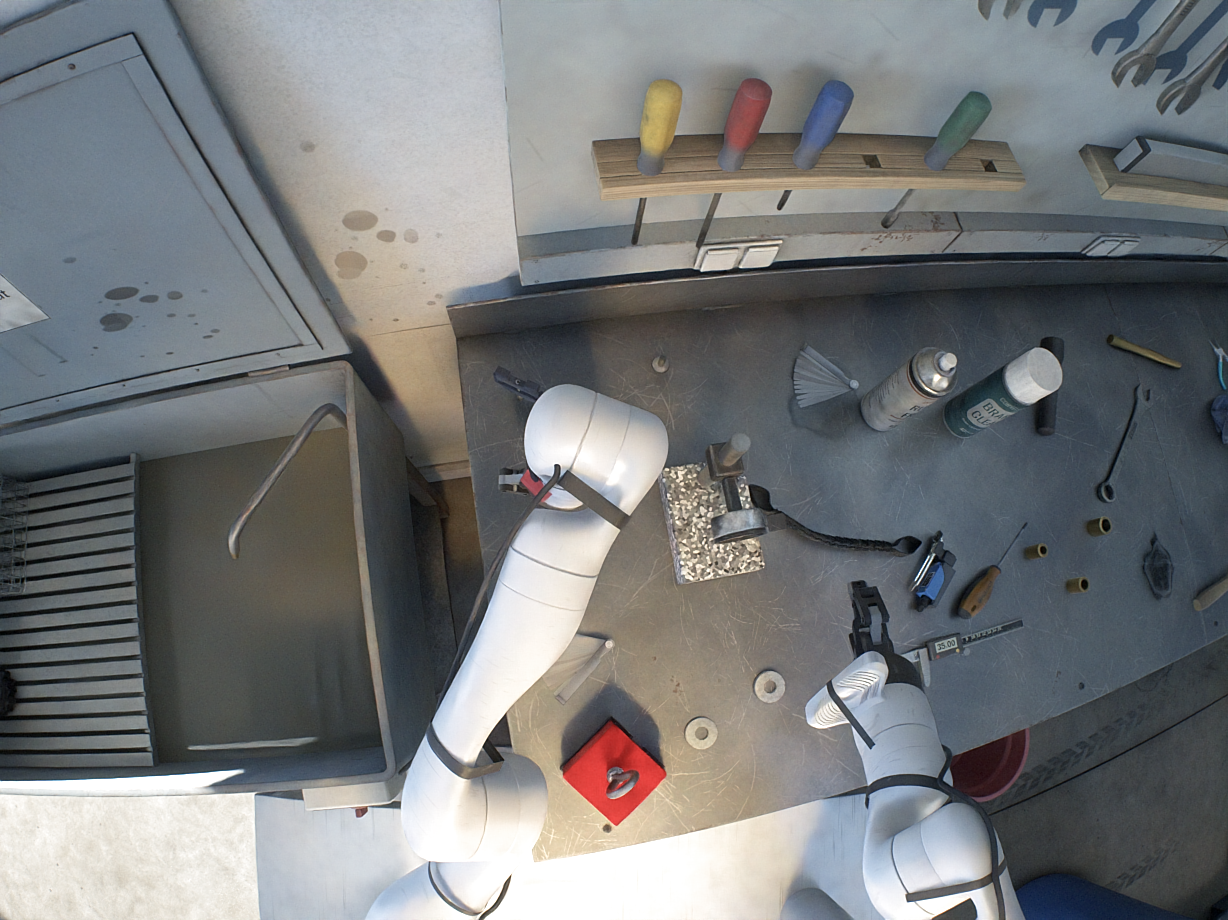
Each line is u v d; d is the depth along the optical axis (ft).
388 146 1.865
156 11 1.094
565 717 2.589
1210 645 6.042
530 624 1.481
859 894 2.987
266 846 2.789
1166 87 1.780
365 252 2.391
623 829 2.490
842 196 2.431
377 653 2.459
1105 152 2.153
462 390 2.898
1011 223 2.763
